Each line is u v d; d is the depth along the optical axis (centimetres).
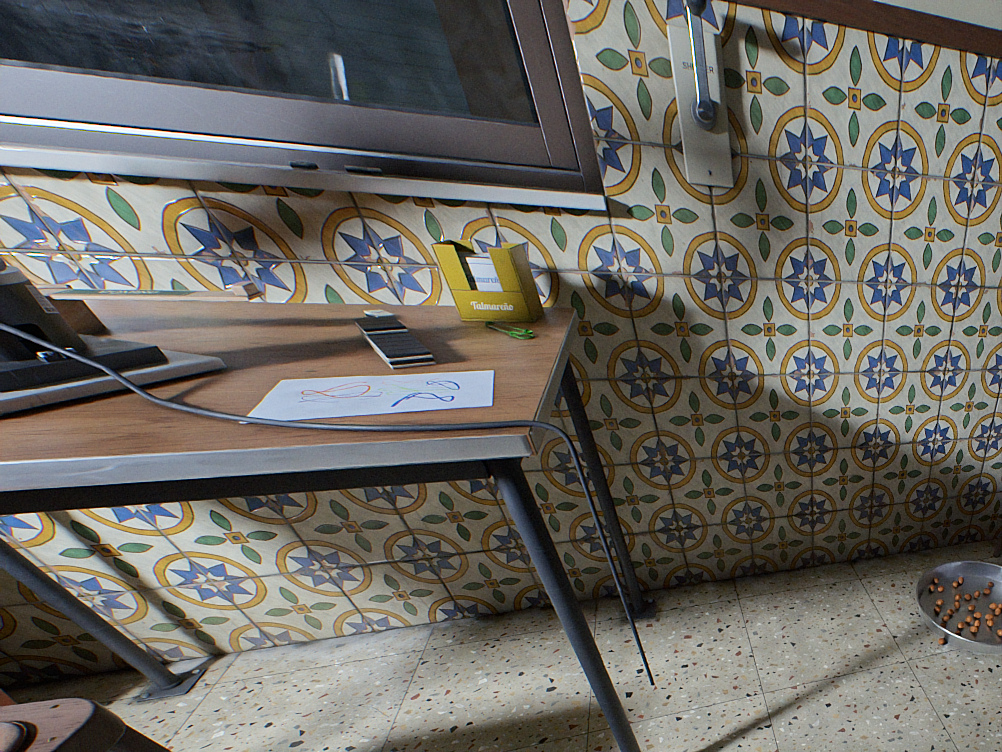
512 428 52.2
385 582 122.7
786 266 110.7
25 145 72.4
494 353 71.8
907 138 104.0
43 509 45.1
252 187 78.9
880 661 135.1
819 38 90.5
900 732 117.7
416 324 80.7
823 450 141.7
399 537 117.5
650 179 94.3
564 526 129.5
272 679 115.7
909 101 100.4
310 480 50.6
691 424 124.7
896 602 155.4
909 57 96.3
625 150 90.8
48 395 47.6
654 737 111.6
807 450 140.0
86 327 64.7
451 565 125.7
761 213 103.3
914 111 101.7
